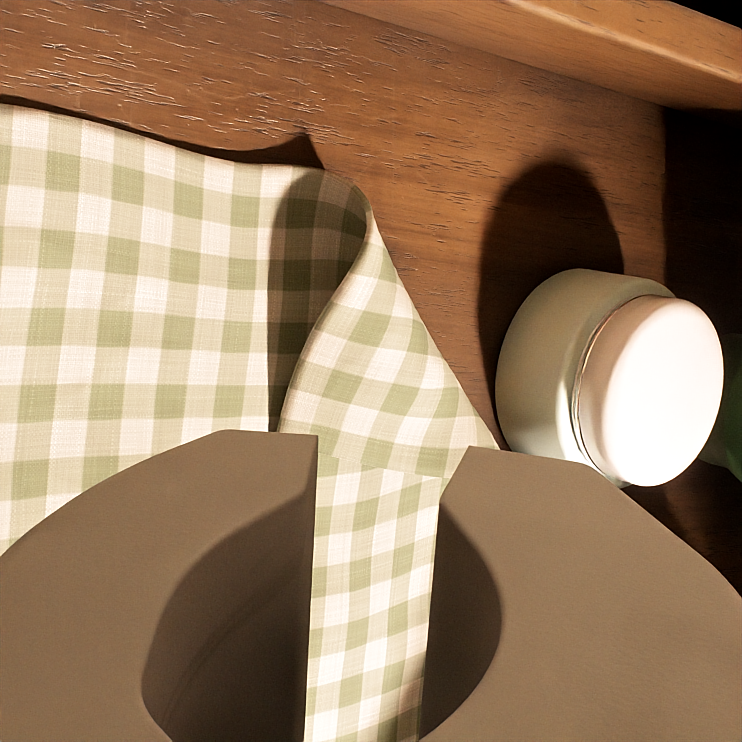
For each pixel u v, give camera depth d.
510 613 0.128
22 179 0.360
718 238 0.560
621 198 0.517
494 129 0.470
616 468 0.471
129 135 0.379
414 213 0.453
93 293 0.380
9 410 0.370
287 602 0.157
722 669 0.121
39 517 0.380
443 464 0.447
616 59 0.428
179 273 0.397
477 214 0.471
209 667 0.142
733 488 0.596
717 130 0.548
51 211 0.367
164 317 0.396
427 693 0.162
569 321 0.472
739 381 0.538
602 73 0.462
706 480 0.582
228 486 0.154
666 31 0.408
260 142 0.409
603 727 0.113
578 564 0.139
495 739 0.111
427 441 0.444
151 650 0.120
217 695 0.146
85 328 0.381
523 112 0.477
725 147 0.553
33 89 0.361
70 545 0.135
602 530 0.150
